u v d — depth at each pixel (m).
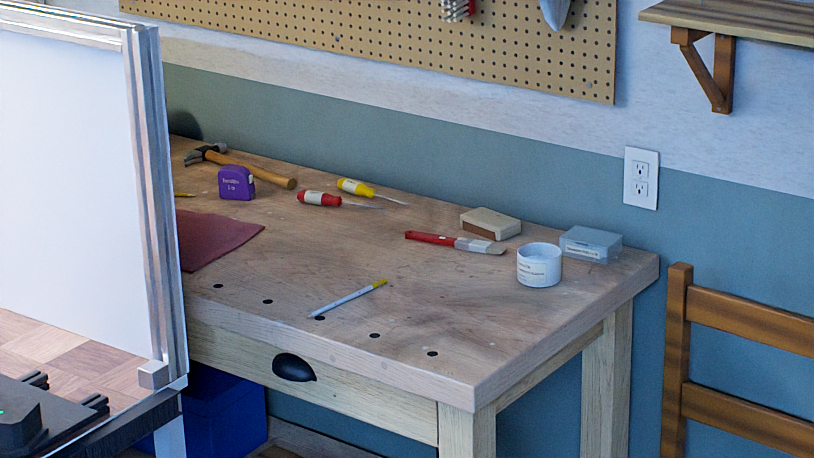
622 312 2.861
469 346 2.531
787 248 2.707
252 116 3.408
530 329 2.583
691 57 2.524
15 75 2.637
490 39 2.917
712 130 2.721
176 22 3.419
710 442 2.943
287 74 3.302
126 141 2.523
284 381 2.753
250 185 3.157
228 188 3.158
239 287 2.768
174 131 3.579
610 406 2.914
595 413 2.942
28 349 2.723
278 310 2.675
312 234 2.989
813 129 2.603
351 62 3.181
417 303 2.688
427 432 2.577
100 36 2.431
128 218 2.584
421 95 3.097
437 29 2.985
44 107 2.619
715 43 2.638
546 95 2.913
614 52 2.761
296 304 2.696
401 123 3.153
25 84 2.629
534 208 3.017
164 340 2.570
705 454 2.960
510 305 2.672
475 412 2.424
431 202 3.129
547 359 2.584
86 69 2.523
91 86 2.530
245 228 3.010
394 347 2.534
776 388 2.814
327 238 2.968
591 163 2.901
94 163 2.589
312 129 3.310
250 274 2.820
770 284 2.751
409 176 3.186
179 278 2.560
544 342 2.561
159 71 2.420
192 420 3.332
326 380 2.685
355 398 2.656
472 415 2.488
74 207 2.660
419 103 3.107
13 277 2.833
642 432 3.035
